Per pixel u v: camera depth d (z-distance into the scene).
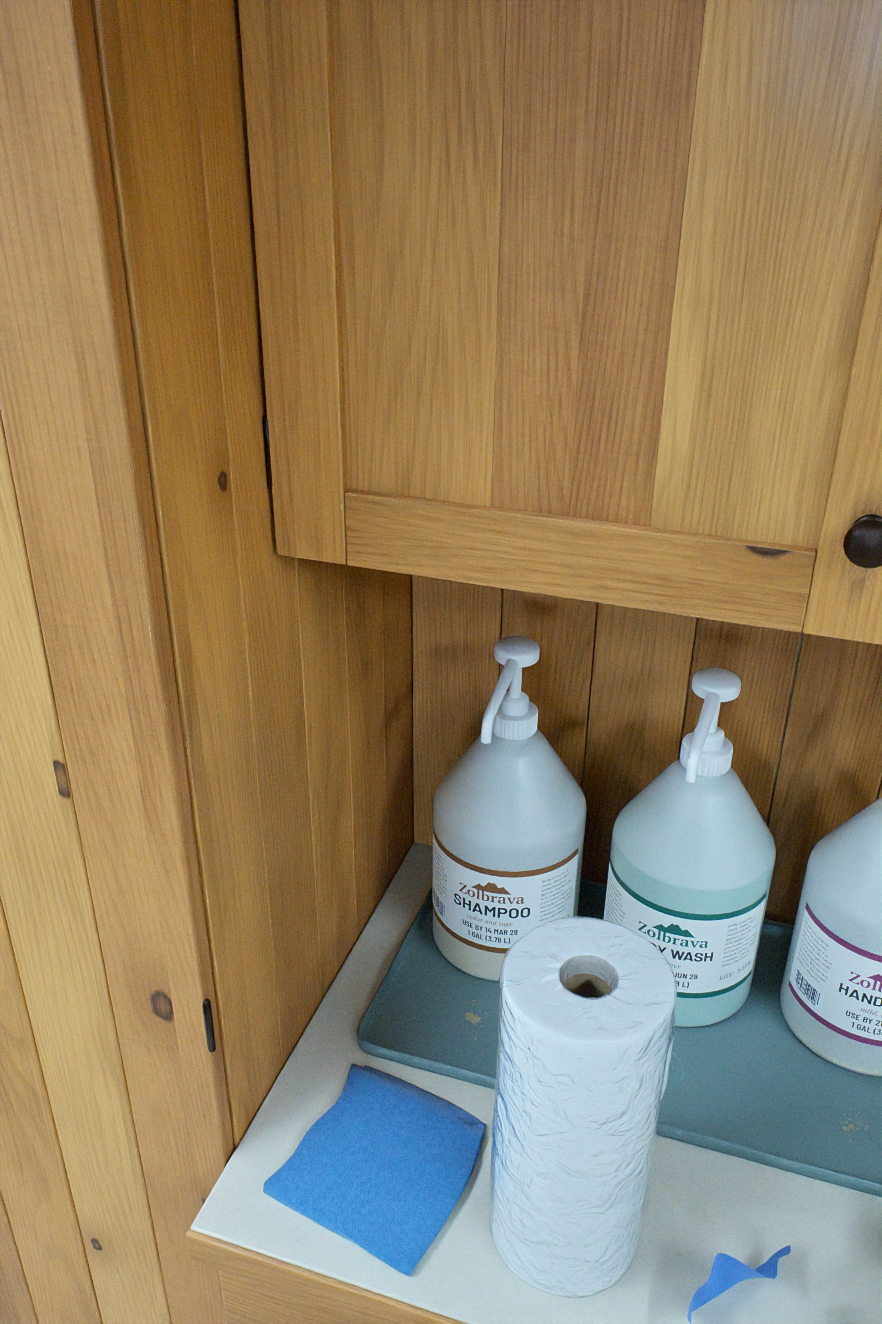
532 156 0.665
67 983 0.913
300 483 0.809
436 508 0.784
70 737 0.778
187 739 0.771
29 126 0.578
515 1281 0.866
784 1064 1.050
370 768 1.152
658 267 0.671
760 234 0.645
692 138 0.633
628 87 0.632
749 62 0.607
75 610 0.722
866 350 0.647
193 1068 0.911
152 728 0.748
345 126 0.692
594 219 0.670
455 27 0.646
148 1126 0.971
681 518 0.739
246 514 0.798
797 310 0.657
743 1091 1.022
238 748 0.848
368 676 1.100
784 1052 1.062
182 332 0.679
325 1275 0.871
